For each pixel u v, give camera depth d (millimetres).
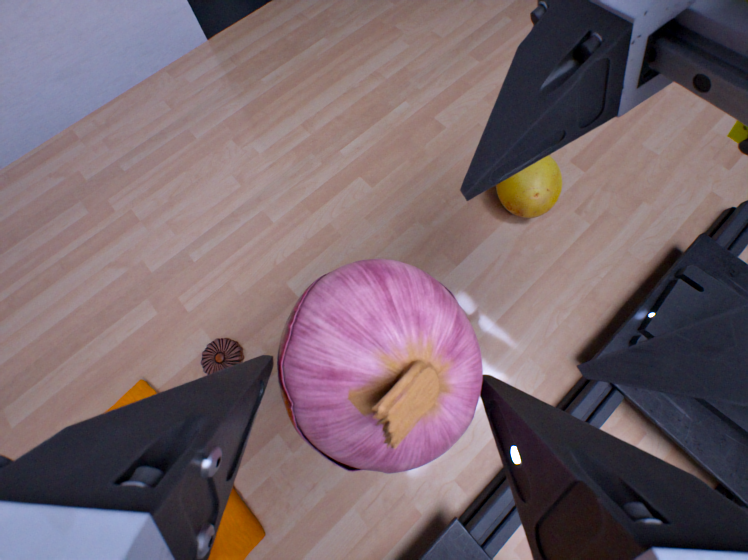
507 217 396
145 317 375
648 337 308
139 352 362
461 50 489
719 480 272
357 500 308
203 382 85
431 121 448
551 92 96
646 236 381
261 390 99
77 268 398
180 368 354
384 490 310
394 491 309
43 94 485
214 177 433
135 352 362
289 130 453
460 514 301
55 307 383
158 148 453
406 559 292
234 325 367
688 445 280
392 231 397
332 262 387
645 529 51
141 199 427
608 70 90
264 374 99
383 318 83
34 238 415
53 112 510
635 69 93
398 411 65
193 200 423
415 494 308
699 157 413
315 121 456
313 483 314
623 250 377
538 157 115
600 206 396
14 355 367
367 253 389
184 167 440
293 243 397
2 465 51
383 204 409
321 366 83
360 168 428
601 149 422
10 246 412
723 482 270
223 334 365
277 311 371
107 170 444
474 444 319
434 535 297
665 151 417
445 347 85
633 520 54
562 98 94
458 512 302
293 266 387
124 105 481
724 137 421
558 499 67
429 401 73
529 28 498
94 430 61
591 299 360
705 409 288
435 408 81
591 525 58
